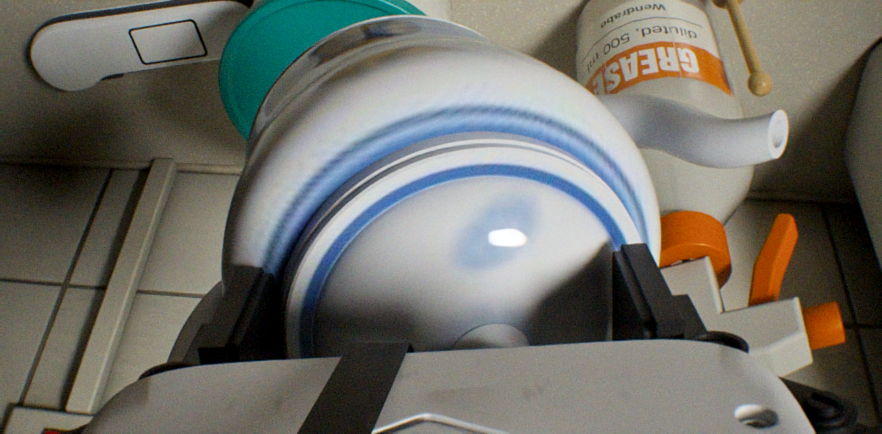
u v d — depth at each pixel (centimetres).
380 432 11.9
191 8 56.0
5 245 62.9
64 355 56.4
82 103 64.2
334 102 20.8
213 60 60.6
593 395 12.1
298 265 20.1
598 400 12.0
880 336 54.9
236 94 51.4
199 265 61.3
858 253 59.8
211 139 65.4
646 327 16.7
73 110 64.7
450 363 13.3
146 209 63.3
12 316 58.5
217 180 66.8
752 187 63.3
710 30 49.9
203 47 57.6
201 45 57.5
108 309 57.3
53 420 51.7
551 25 56.2
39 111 65.1
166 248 62.4
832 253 59.9
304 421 11.7
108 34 57.5
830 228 61.7
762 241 61.0
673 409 11.7
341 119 20.5
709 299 39.4
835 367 53.6
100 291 59.9
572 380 12.6
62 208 65.2
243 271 20.5
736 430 11.1
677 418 11.5
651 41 48.0
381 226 19.6
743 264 59.6
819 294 57.5
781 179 62.5
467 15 56.4
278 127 21.7
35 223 64.3
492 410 12.0
